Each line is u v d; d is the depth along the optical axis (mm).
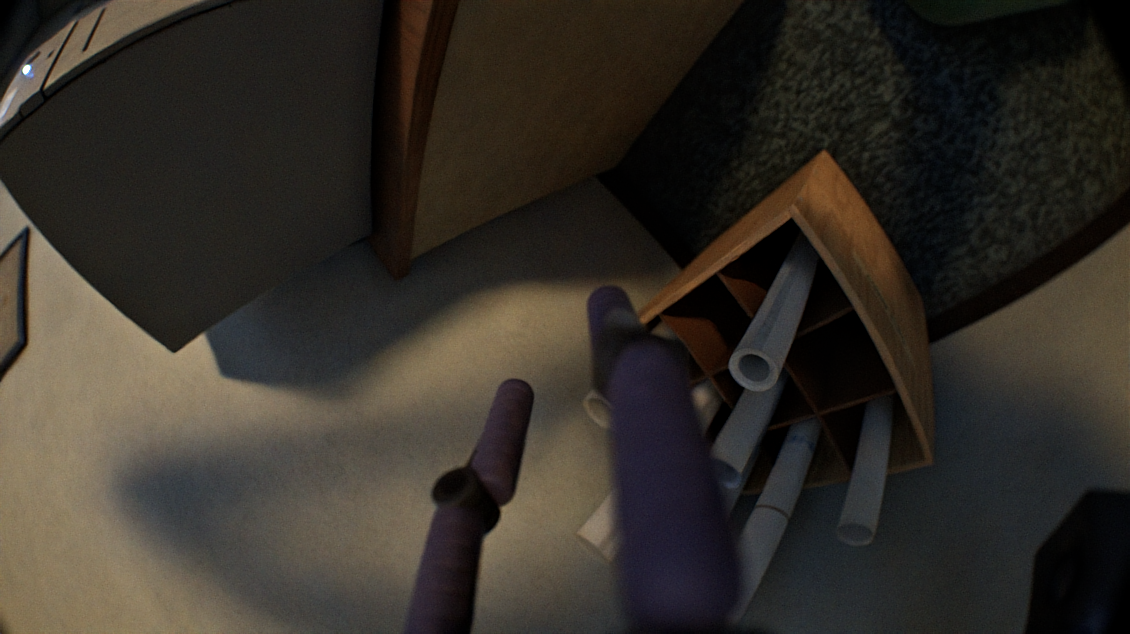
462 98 340
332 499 446
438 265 663
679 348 63
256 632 307
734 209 826
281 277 428
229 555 341
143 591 232
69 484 212
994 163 302
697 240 954
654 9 372
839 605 307
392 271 569
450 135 384
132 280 211
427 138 361
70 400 260
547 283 743
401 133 327
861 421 487
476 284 679
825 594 341
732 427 434
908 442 362
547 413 634
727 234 719
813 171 437
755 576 348
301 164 311
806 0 414
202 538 329
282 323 508
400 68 268
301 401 480
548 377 662
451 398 580
